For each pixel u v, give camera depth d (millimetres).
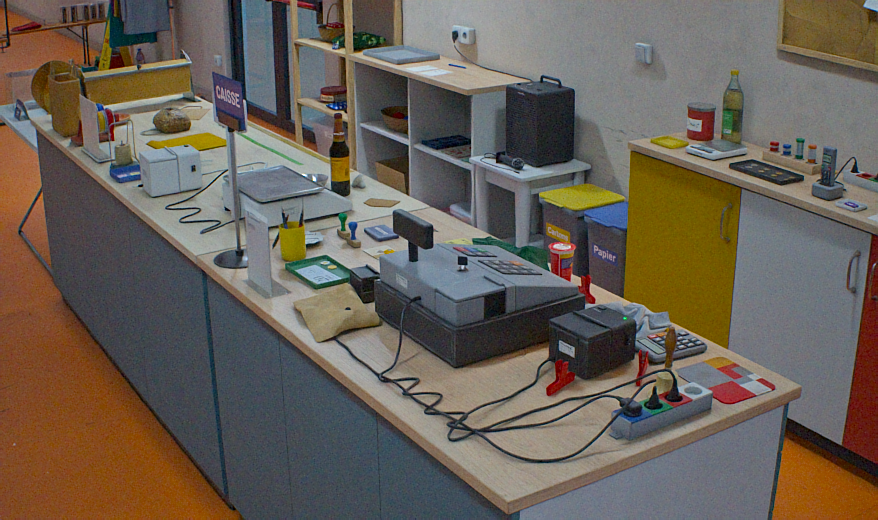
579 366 2438
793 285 3783
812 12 3920
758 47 4210
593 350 2420
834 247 3589
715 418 2262
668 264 4330
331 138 6838
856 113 3866
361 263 3132
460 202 6215
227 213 3571
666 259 4334
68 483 3723
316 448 2767
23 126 5534
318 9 7383
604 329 2435
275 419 2973
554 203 4918
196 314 3379
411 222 2628
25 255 5891
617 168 5100
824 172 3655
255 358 3008
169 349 3716
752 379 2416
